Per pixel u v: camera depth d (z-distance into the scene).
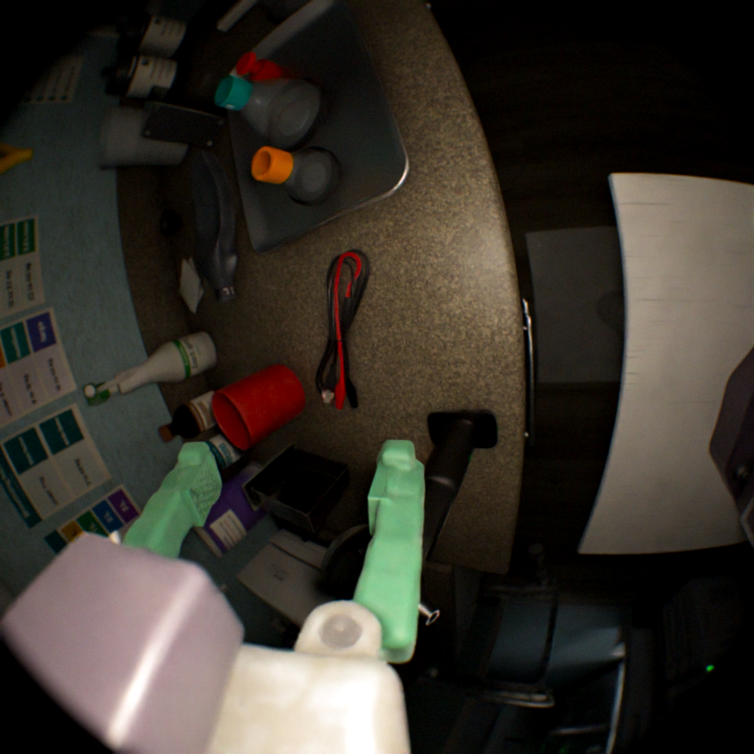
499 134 0.709
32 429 0.207
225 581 0.492
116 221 0.317
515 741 1.530
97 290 0.311
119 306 0.352
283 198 0.251
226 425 0.323
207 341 0.419
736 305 0.109
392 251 0.225
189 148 0.295
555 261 0.811
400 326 0.250
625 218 0.154
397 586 0.058
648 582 0.947
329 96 0.178
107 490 0.316
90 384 0.240
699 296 0.135
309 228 0.227
